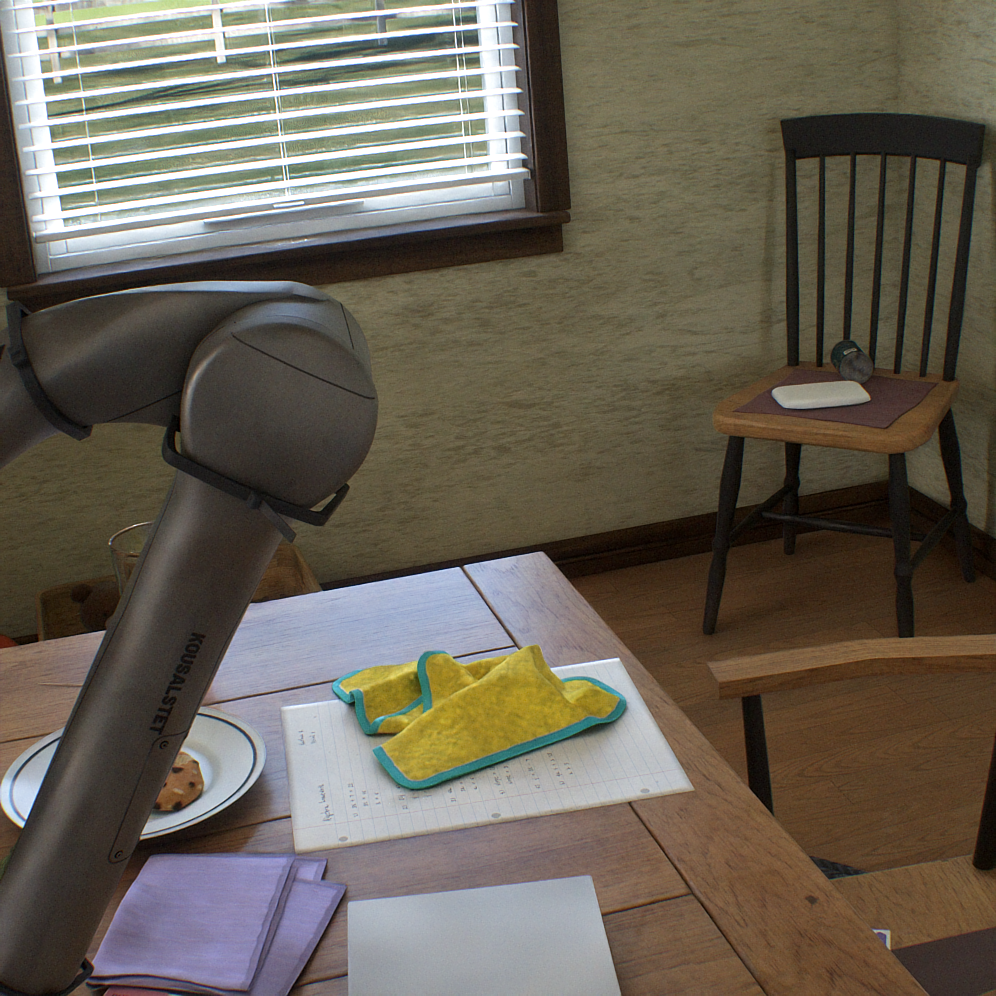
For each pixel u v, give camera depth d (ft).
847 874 7.143
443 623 4.370
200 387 1.643
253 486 1.688
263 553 1.759
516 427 10.296
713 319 10.447
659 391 10.509
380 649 4.240
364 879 3.189
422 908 2.869
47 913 1.908
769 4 9.815
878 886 4.590
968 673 8.927
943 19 9.533
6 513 9.497
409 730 3.687
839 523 9.723
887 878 4.625
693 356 10.495
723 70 9.878
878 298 9.733
